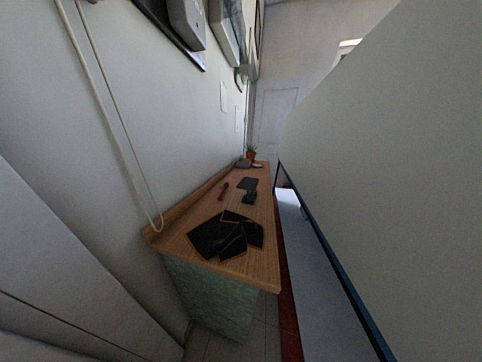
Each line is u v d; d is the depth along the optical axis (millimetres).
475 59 124
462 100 130
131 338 269
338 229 298
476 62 124
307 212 503
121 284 249
